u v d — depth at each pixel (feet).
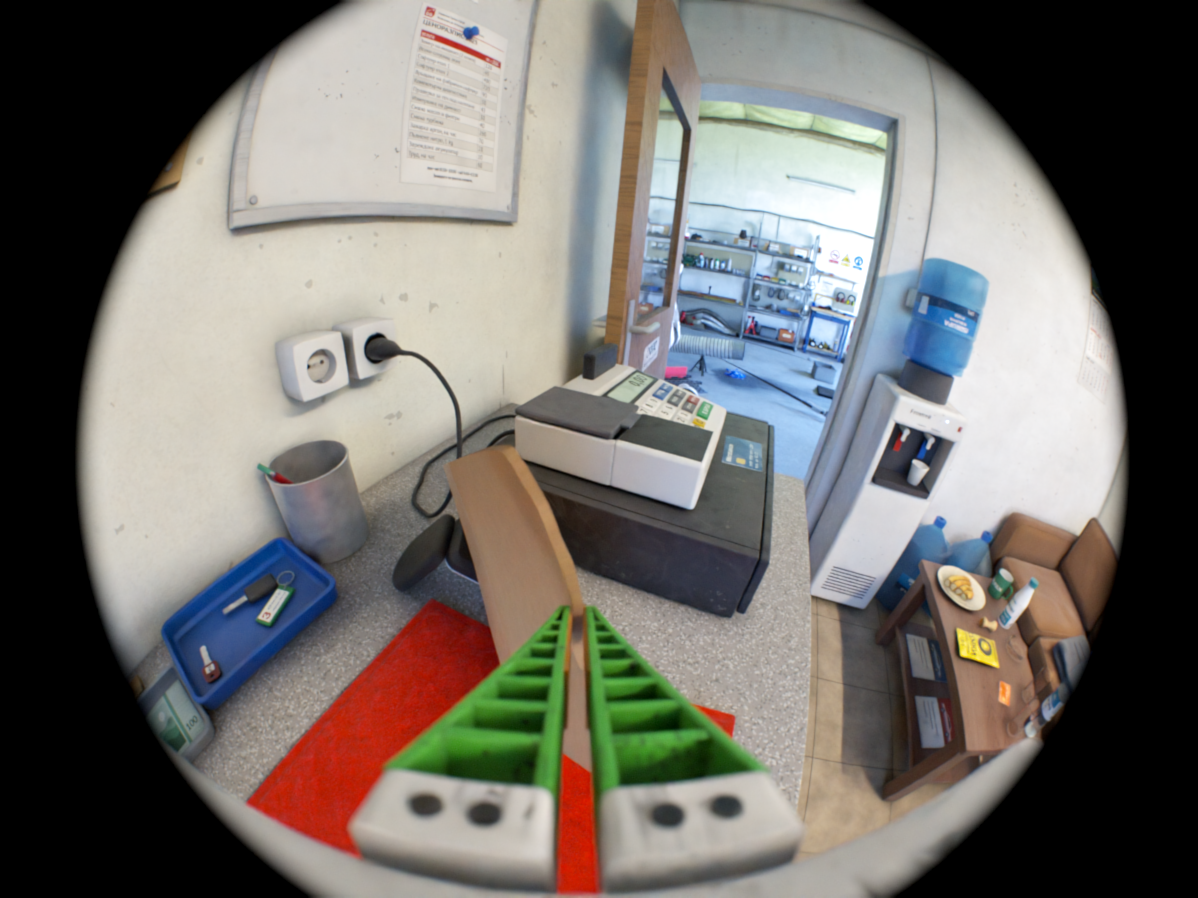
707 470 1.456
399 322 1.642
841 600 4.886
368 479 1.721
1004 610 2.791
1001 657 2.409
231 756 0.552
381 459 1.774
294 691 0.814
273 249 0.962
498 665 1.029
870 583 4.584
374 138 1.084
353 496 1.309
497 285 2.229
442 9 0.909
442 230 1.678
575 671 0.637
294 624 0.957
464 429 2.328
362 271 1.358
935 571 3.625
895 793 2.317
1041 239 2.415
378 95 0.982
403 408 1.830
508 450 0.418
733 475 1.508
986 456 4.080
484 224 1.933
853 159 15.910
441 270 1.774
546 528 0.425
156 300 0.608
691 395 1.841
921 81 2.256
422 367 1.874
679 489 1.236
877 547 4.341
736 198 19.888
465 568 1.135
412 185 1.362
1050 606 2.767
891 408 3.678
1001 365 3.525
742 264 21.410
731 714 0.936
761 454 1.684
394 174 1.255
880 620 4.669
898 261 3.702
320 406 1.372
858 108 2.990
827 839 2.215
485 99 1.471
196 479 0.907
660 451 1.224
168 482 0.796
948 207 3.058
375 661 0.963
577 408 1.399
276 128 0.704
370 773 0.678
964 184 2.780
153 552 0.740
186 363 0.790
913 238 3.481
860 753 2.997
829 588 4.887
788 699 0.982
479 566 0.898
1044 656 2.260
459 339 2.074
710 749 0.173
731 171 19.198
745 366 16.268
